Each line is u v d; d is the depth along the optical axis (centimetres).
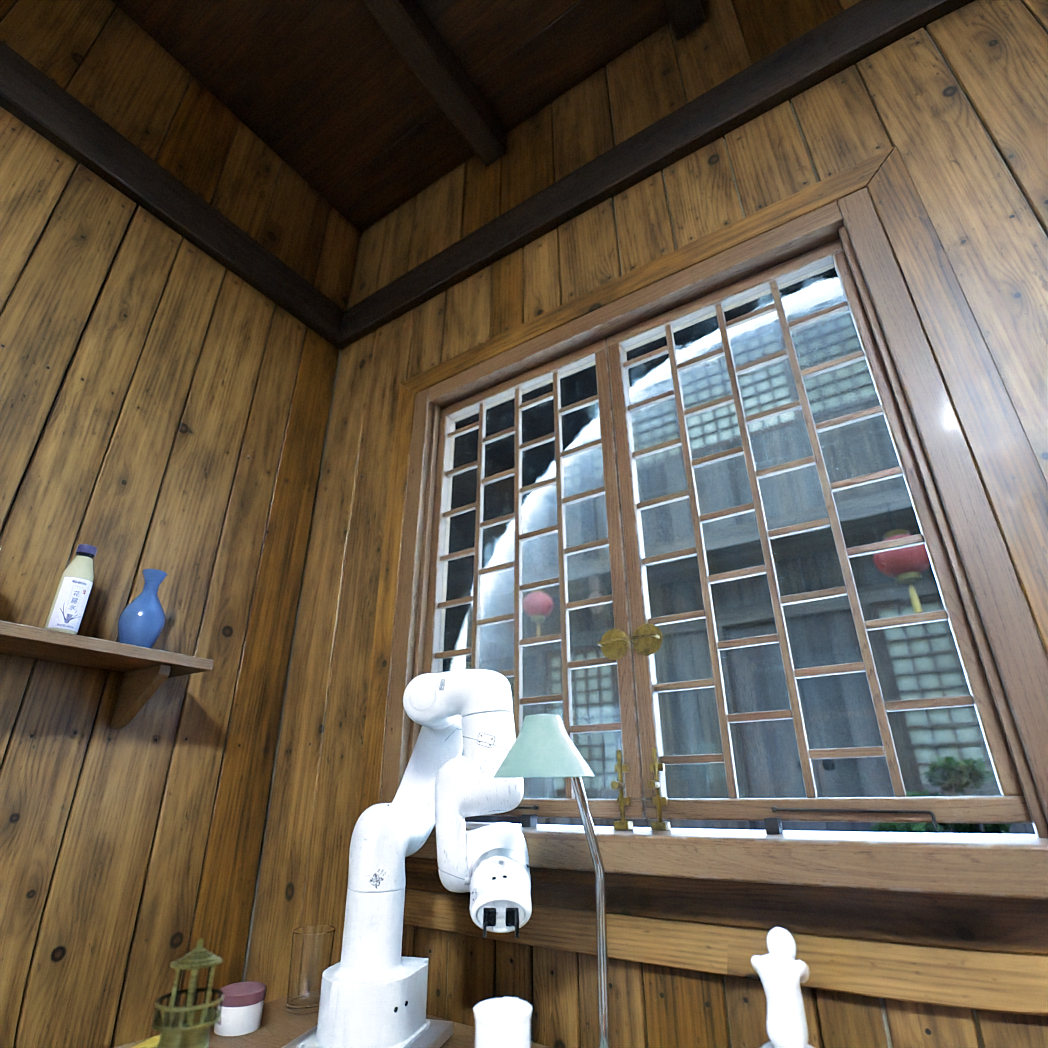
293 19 155.7
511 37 160.4
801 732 83.3
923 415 84.2
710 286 117.7
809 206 107.6
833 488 92.7
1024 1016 59.4
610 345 129.5
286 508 161.6
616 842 80.8
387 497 151.9
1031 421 78.0
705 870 73.4
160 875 114.2
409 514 141.3
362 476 161.6
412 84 171.4
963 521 76.8
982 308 86.5
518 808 102.3
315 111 178.1
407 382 161.3
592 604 110.3
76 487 118.1
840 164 109.7
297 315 179.9
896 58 110.9
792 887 73.2
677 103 142.6
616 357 127.1
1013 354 82.1
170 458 136.6
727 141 128.5
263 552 152.2
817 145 114.3
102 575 118.5
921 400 85.1
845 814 76.3
